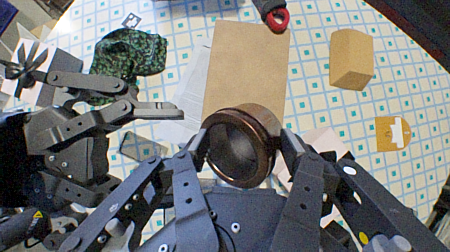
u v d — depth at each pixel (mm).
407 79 344
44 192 81
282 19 351
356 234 57
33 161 81
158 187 86
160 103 109
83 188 83
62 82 89
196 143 101
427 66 347
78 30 350
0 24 1098
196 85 341
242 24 346
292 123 337
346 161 70
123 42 291
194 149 94
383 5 610
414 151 334
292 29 350
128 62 318
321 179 57
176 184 60
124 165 331
